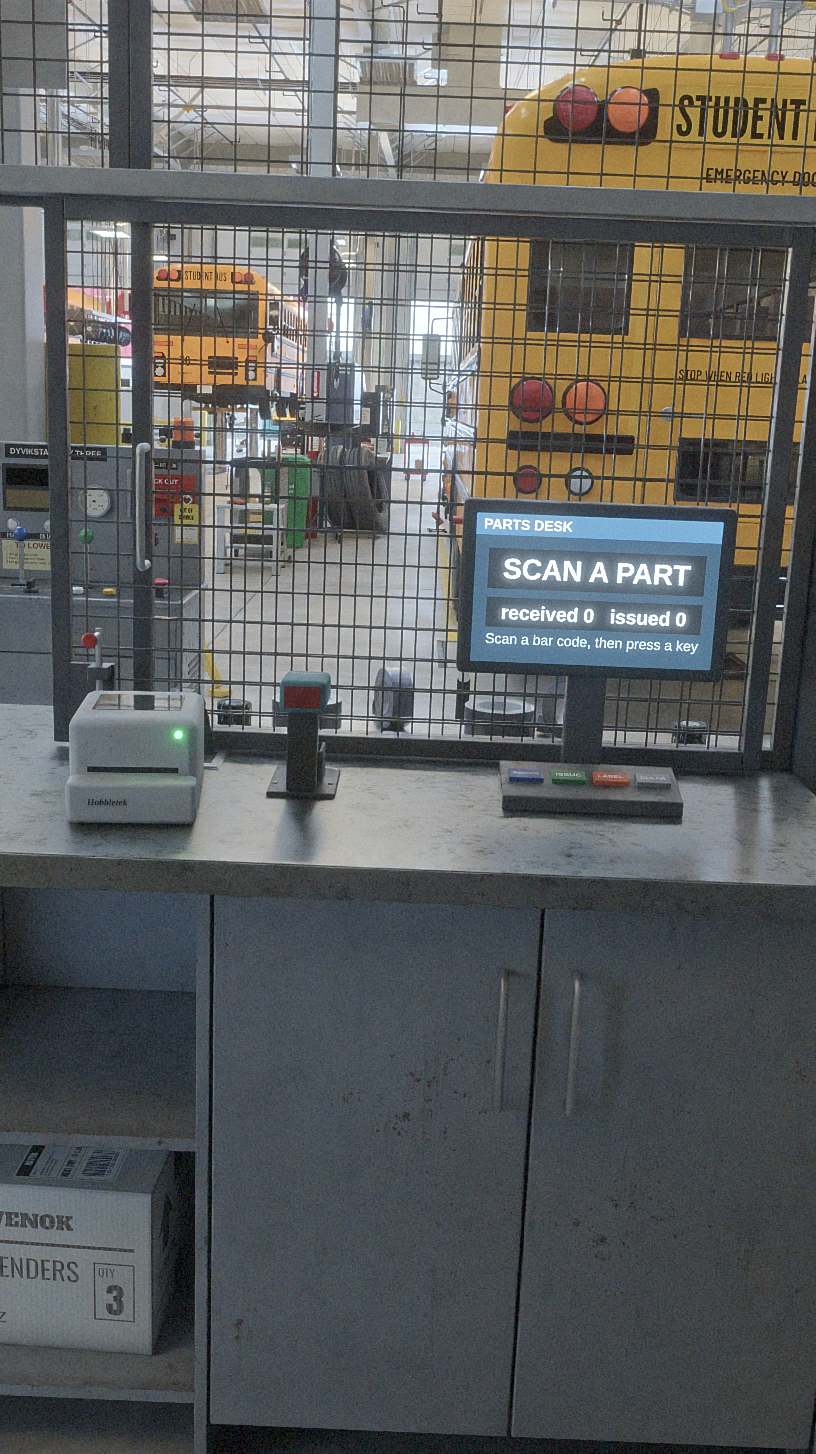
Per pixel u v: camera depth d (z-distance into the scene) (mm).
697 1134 1821
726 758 2205
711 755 2204
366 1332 1896
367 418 24729
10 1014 2230
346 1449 2032
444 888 1702
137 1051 2121
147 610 2206
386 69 16151
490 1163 1835
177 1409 2098
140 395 2131
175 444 4031
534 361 6254
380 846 1780
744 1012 1781
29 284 4094
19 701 3847
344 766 2166
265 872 1701
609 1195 1843
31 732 2302
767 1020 1784
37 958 2335
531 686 7733
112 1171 2025
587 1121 1819
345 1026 1793
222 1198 1852
